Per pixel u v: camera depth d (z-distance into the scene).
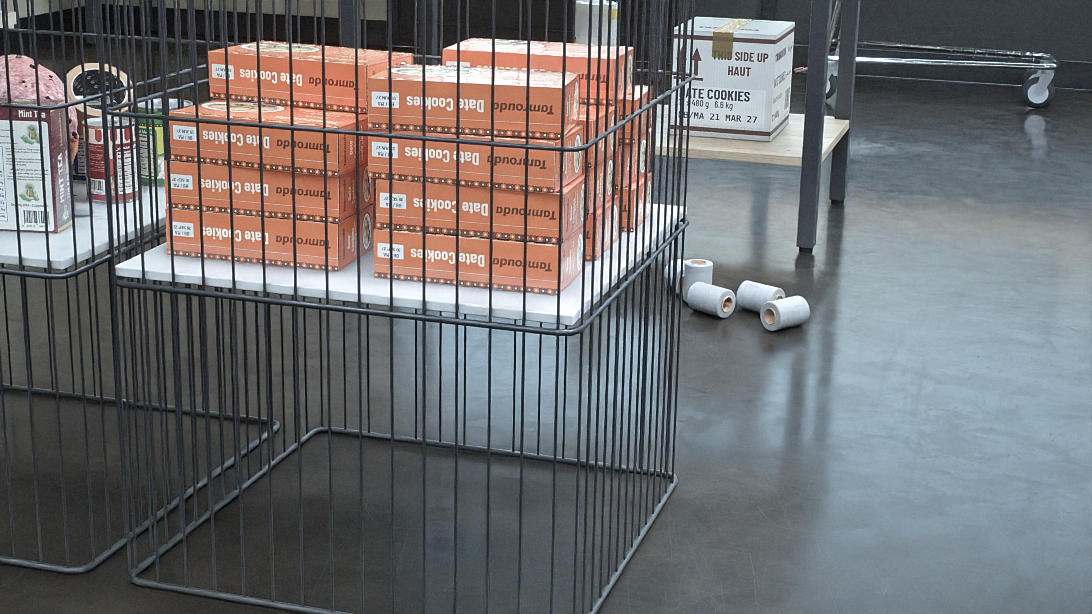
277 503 2.436
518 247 1.972
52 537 2.310
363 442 2.674
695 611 2.134
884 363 3.108
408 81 1.959
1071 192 4.547
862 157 4.950
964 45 6.358
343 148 2.011
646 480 2.546
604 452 2.088
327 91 2.092
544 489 2.505
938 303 3.494
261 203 1.971
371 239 2.152
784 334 3.267
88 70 2.446
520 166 1.946
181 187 2.085
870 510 2.453
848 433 2.755
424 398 1.975
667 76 6.366
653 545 2.323
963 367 3.094
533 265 1.973
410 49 6.927
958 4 6.325
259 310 3.353
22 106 2.032
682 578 2.225
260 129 1.946
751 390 2.949
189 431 2.706
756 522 2.404
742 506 2.458
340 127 1.999
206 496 2.456
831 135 4.074
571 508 2.439
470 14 6.903
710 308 3.350
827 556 2.299
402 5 6.981
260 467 2.527
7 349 3.087
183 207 2.092
